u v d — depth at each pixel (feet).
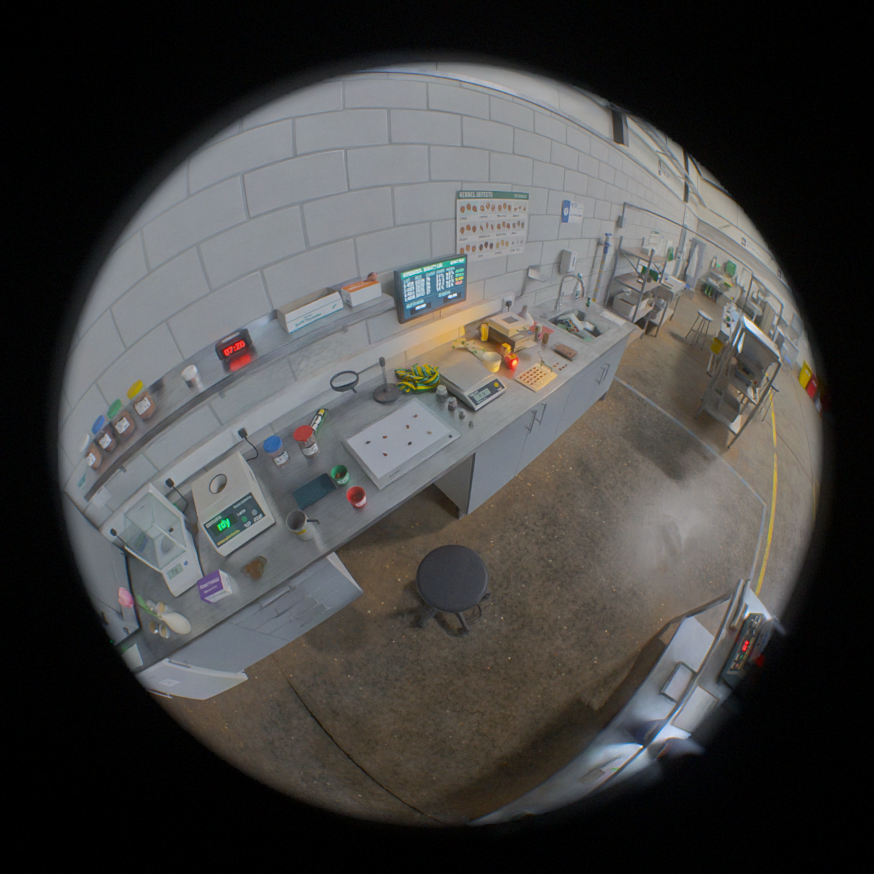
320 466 4.124
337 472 3.996
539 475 7.542
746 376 6.630
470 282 5.415
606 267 8.717
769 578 4.460
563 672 4.505
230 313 2.962
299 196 2.550
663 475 7.365
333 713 3.995
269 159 1.909
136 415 2.410
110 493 2.540
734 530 5.899
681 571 5.507
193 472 3.569
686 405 9.330
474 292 5.653
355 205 3.105
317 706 4.053
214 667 3.239
